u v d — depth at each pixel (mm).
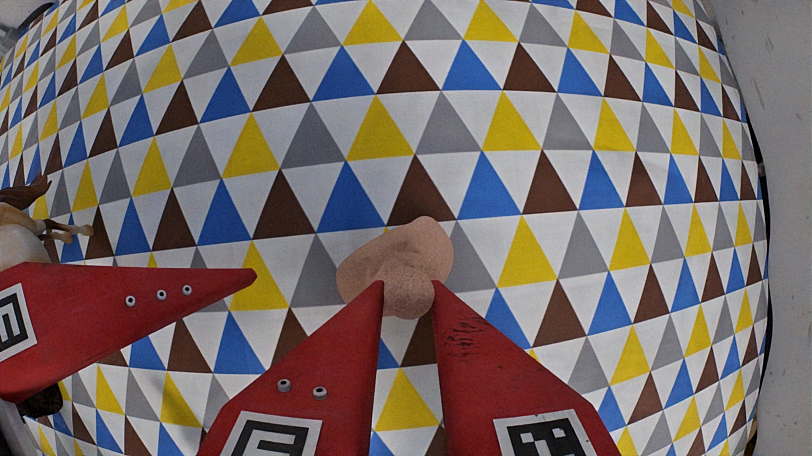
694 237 251
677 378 245
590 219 243
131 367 212
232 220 225
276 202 228
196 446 213
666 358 244
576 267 241
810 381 177
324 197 230
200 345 219
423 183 235
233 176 226
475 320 101
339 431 56
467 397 67
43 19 209
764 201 386
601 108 249
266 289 225
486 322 100
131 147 220
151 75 223
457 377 74
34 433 188
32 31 207
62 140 212
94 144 216
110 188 217
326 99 233
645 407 241
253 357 222
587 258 242
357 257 209
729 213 257
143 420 210
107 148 218
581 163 245
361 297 117
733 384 251
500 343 87
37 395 169
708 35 271
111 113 219
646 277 245
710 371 248
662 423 242
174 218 221
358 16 238
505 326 235
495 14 246
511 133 242
